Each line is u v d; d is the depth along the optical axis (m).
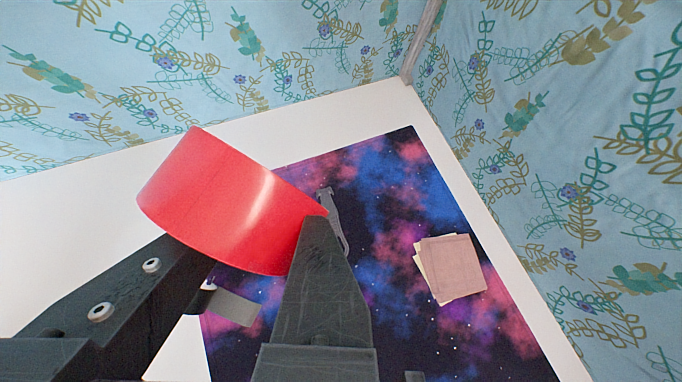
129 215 0.397
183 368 0.333
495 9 0.319
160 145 0.445
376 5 0.371
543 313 0.402
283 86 0.449
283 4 0.317
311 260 0.099
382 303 0.384
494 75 0.353
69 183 0.407
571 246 0.333
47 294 0.349
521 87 0.322
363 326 0.074
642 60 0.215
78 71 0.295
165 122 0.419
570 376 0.372
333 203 0.428
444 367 0.360
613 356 0.331
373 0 0.361
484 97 0.381
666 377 0.281
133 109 0.371
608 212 0.278
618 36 0.223
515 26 0.303
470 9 0.352
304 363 0.060
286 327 0.074
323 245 0.107
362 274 0.396
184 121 0.433
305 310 0.079
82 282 0.358
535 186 0.352
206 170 0.105
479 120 0.406
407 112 0.523
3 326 0.332
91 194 0.404
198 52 0.330
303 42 0.380
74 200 0.398
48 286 0.353
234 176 0.105
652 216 0.244
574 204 0.310
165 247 0.105
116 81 0.323
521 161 0.359
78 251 0.372
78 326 0.074
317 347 0.063
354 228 0.422
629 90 0.229
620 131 0.245
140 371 0.081
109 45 0.283
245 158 0.107
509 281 0.415
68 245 0.374
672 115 0.209
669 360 0.272
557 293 0.380
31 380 0.056
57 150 0.385
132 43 0.290
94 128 0.375
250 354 0.344
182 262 0.101
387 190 0.453
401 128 0.505
